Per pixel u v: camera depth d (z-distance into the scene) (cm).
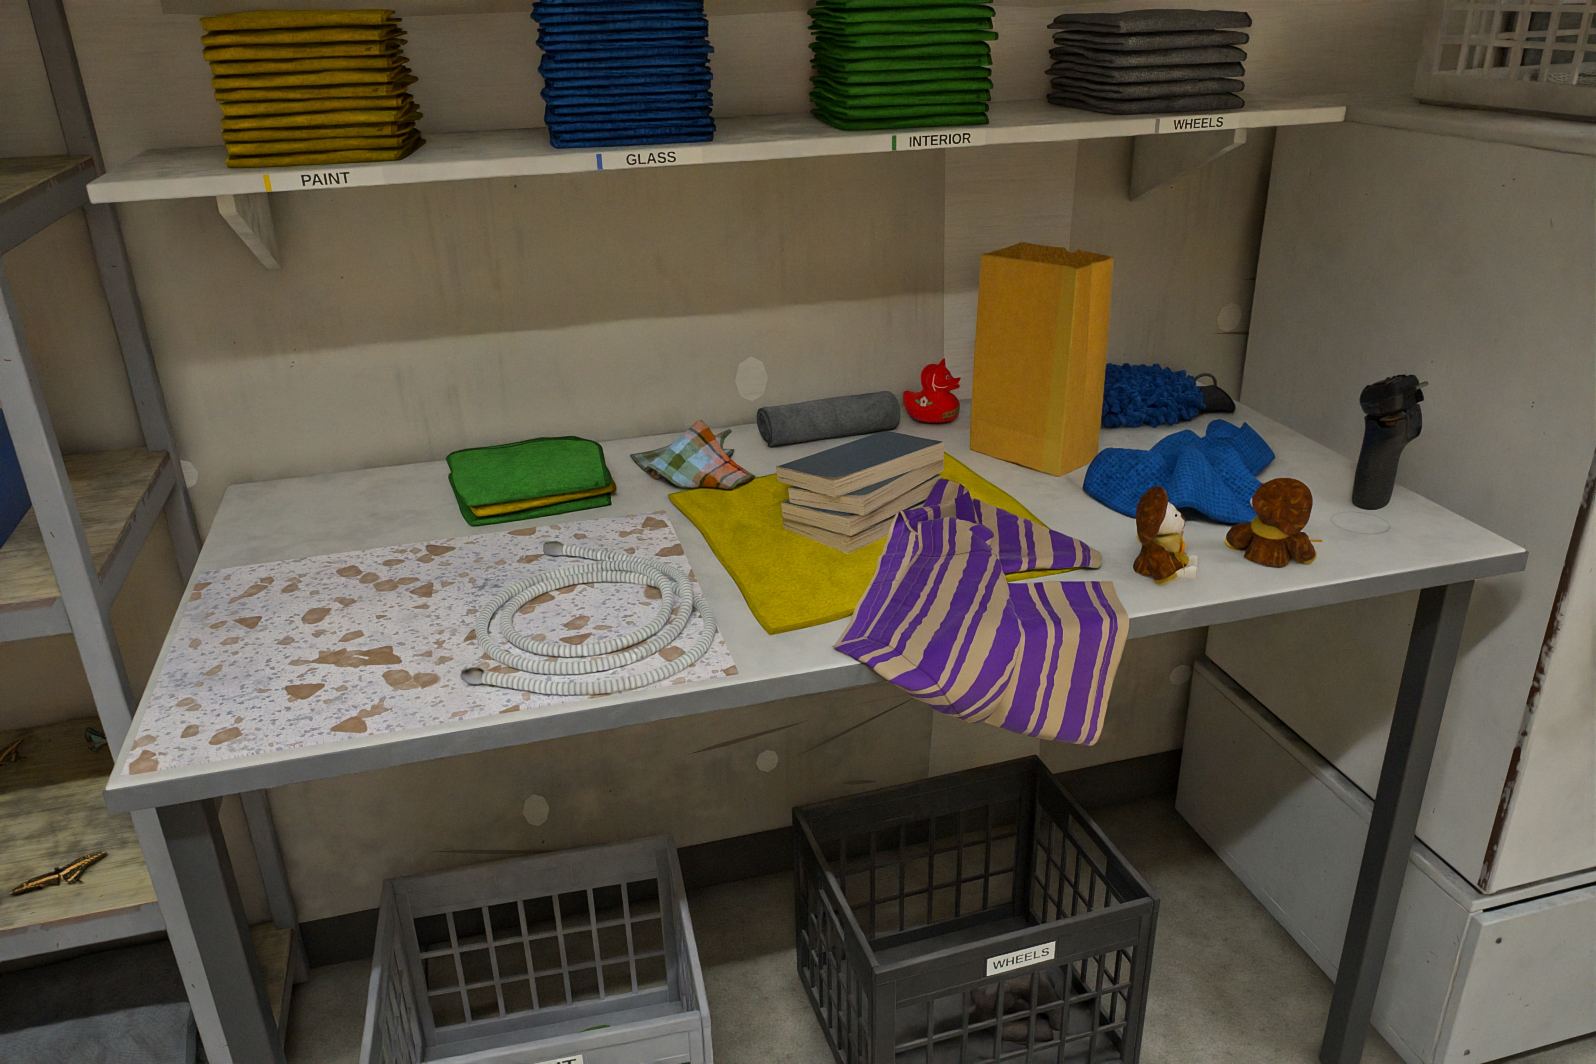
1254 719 205.3
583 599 132.7
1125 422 176.1
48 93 143.6
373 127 130.8
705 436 162.9
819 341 182.4
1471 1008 168.6
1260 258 189.1
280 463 168.2
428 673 119.2
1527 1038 175.4
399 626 128.2
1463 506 156.0
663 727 202.5
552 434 177.0
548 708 113.4
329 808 191.8
